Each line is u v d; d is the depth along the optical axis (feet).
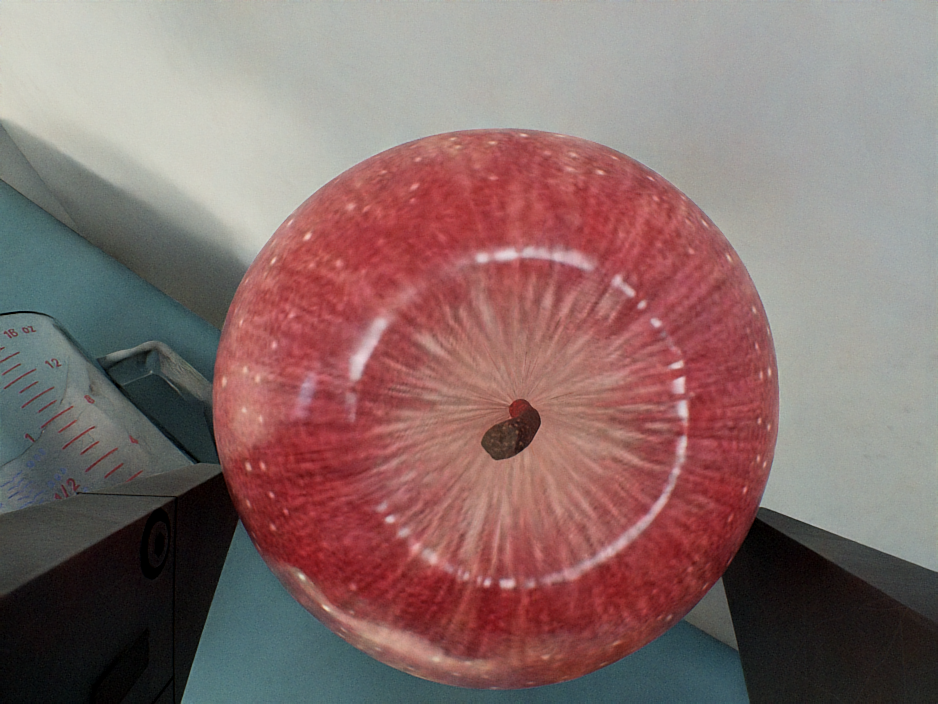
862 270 0.433
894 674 0.194
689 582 0.263
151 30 0.706
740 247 0.489
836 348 0.511
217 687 0.831
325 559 0.257
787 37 0.334
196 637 0.296
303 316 0.248
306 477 0.250
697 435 0.252
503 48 0.463
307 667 0.846
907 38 0.290
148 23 0.697
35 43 0.925
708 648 0.874
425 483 0.260
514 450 0.209
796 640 0.263
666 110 0.427
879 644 0.206
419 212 0.252
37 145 1.406
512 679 0.271
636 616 0.260
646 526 0.253
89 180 1.378
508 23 0.441
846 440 0.600
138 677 0.228
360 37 0.535
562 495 0.267
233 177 0.920
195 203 1.099
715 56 0.372
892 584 0.218
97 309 1.058
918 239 0.383
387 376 0.247
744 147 0.414
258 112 0.731
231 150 0.852
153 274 1.754
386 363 0.246
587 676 0.848
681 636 0.879
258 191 0.911
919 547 0.667
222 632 0.861
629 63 0.413
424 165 0.265
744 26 0.344
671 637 0.876
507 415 0.292
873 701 0.202
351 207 0.262
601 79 0.437
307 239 0.263
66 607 0.180
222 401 0.277
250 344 0.260
